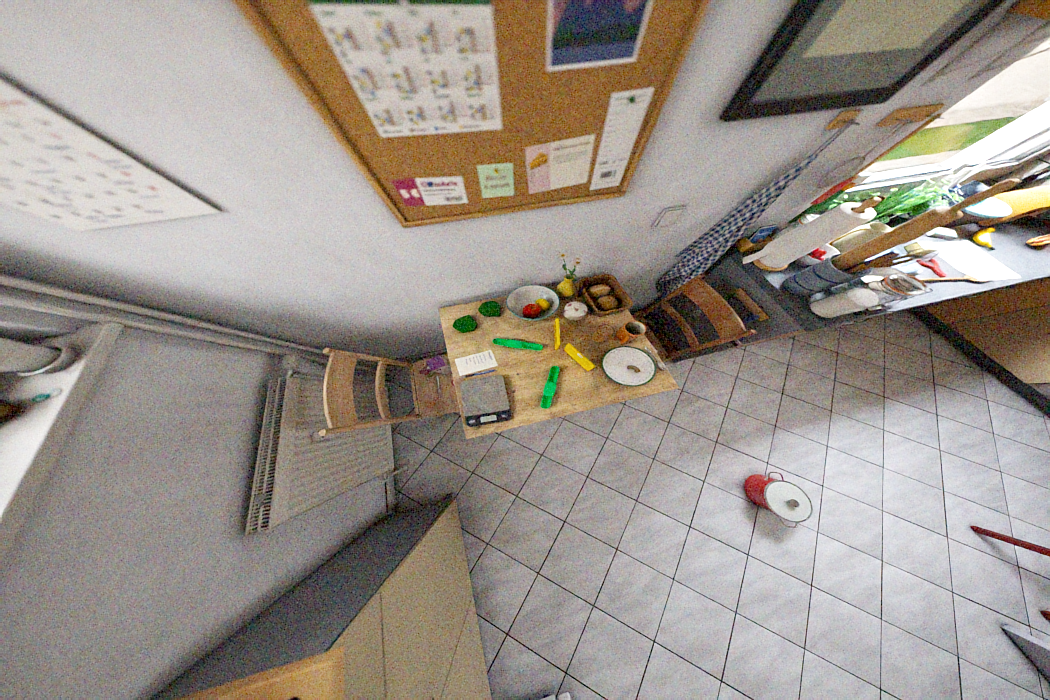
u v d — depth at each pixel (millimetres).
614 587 1096
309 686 417
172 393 612
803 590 1090
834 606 1066
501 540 1176
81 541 436
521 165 469
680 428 1416
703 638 1022
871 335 1705
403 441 1386
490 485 1284
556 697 949
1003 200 965
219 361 732
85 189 355
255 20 249
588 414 1455
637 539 1177
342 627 509
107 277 513
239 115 321
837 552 1152
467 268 771
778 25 356
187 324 659
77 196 361
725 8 326
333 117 339
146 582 484
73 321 508
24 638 368
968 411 1459
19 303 433
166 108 301
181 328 673
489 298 1013
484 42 301
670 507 1237
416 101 341
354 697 463
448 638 775
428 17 273
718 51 370
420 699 599
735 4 324
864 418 1441
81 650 404
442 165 435
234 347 784
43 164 320
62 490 435
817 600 1076
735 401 1490
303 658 454
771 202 718
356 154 385
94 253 457
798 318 841
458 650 801
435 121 369
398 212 505
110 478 486
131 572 472
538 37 308
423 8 267
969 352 1620
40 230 400
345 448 959
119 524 478
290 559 730
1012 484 1281
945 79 502
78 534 436
